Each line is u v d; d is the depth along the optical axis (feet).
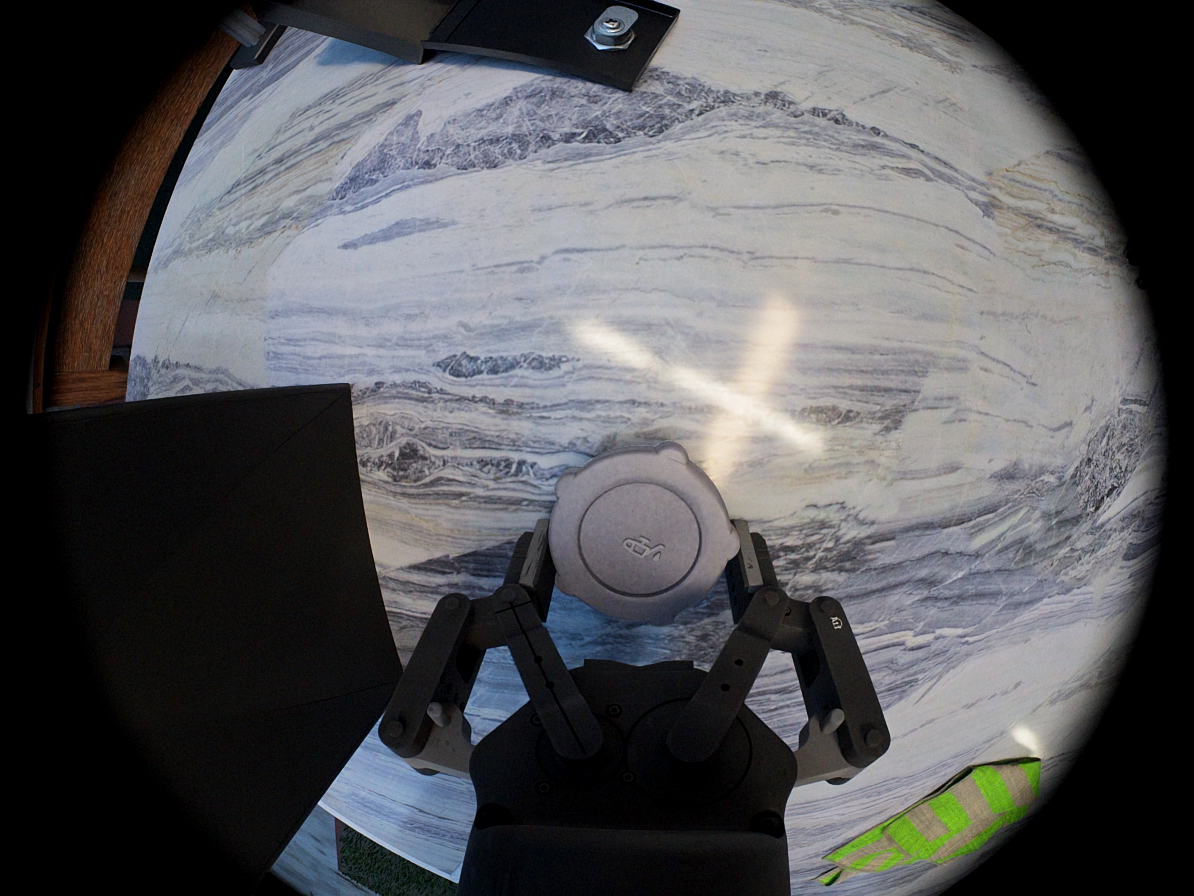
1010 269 0.469
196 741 0.265
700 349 0.586
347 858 5.050
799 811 0.690
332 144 0.610
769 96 0.499
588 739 0.270
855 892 0.740
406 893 5.095
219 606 0.376
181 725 0.257
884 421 0.559
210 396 0.352
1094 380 0.451
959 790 0.591
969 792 0.580
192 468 0.342
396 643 0.742
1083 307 0.434
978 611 0.568
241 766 0.306
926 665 0.599
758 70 0.491
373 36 0.449
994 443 0.526
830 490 0.587
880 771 0.647
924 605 0.586
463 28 0.483
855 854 0.691
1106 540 0.481
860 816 0.675
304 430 0.566
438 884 4.570
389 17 0.469
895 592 0.592
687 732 0.269
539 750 0.285
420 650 0.369
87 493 0.186
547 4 0.474
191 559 0.344
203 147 0.660
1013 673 0.566
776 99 0.498
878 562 0.590
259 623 0.439
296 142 0.619
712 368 0.588
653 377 0.601
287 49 0.581
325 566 0.595
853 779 0.658
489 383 0.635
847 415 0.568
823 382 0.567
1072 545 0.507
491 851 0.171
